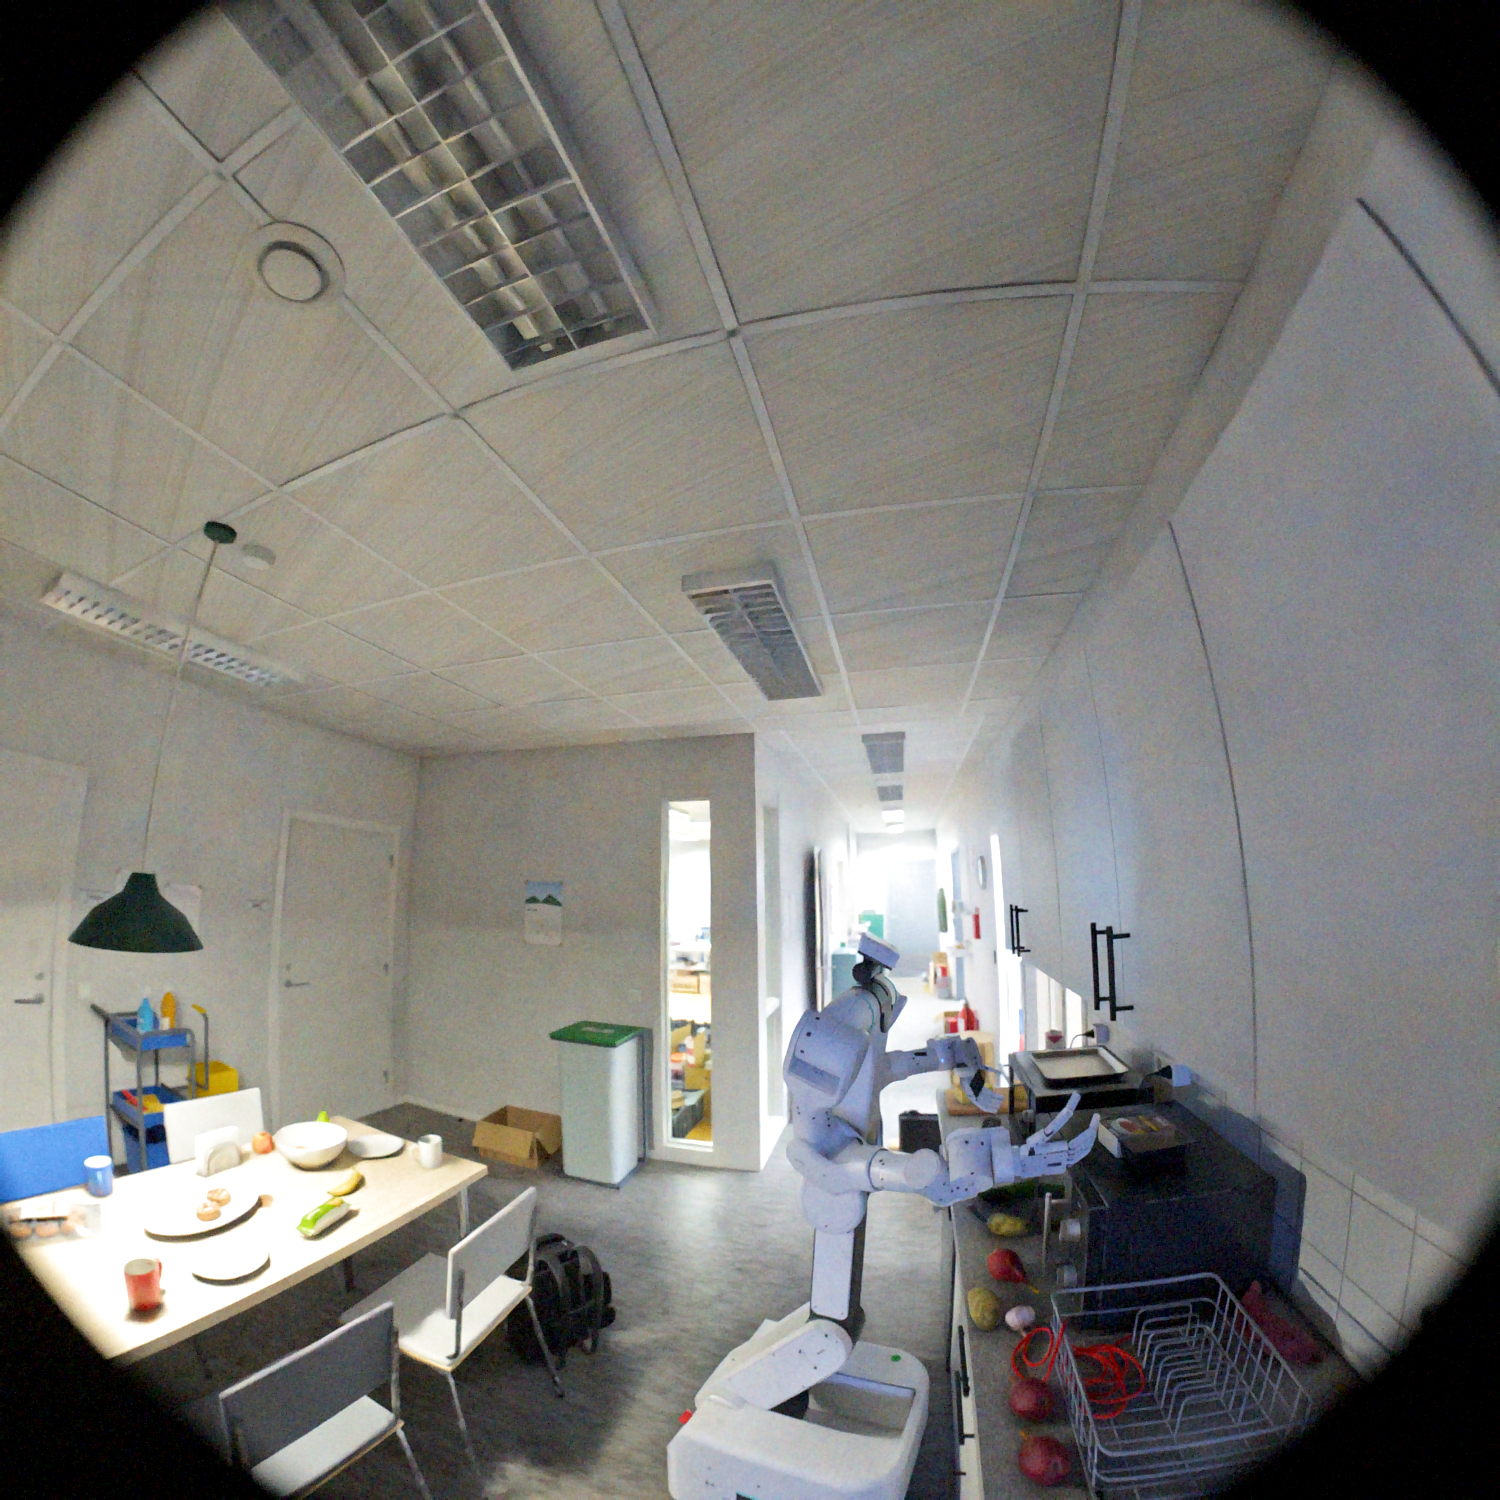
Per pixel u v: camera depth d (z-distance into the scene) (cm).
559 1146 303.0
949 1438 107.4
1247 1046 51.1
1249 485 47.8
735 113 57.5
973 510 147.0
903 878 1121.8
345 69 43.5
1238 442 48.1
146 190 48.5
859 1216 105.5
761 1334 120.3
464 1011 373.6
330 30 37.5
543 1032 355.9
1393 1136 27.4
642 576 181.7
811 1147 105.1
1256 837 52.5
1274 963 47.8
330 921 333.3
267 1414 52.5
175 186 49.9
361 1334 75.2
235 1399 48.8
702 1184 285.4
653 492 140.6
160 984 217.1
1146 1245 70.0
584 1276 164.4
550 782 401.0
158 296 65.8
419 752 423.4
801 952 479.2
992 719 350.4
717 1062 324.7
